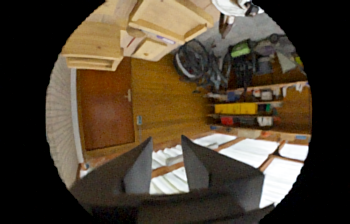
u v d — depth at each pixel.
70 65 0.418
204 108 3.679
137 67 2.352
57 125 0.901
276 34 1.767
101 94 2.001
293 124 2.300
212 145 2.262
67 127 1.318
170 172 1.717
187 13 0.326
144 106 2.474
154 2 0.302
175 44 0.590
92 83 1.901
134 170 0.057
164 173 1.655
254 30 1.837
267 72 2.651
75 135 1.695
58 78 0.962
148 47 0.572
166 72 2.786
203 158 0.060
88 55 0.355
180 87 3.062
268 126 2.749
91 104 1.907
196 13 0.330
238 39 2.191
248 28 1.801
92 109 1.919
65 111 1.261
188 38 0.471
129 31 0.443
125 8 0.323
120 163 0.056
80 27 0.323
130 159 0.061
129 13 0.349
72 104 1.662
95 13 0.291
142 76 2.427
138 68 2.370
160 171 1.616
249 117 2.688
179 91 3.045
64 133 1.135
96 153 1.932
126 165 0.054
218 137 3.639
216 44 2.427
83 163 1.781
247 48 2.117
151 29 0.399
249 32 1.919
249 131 2.580
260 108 2.523
